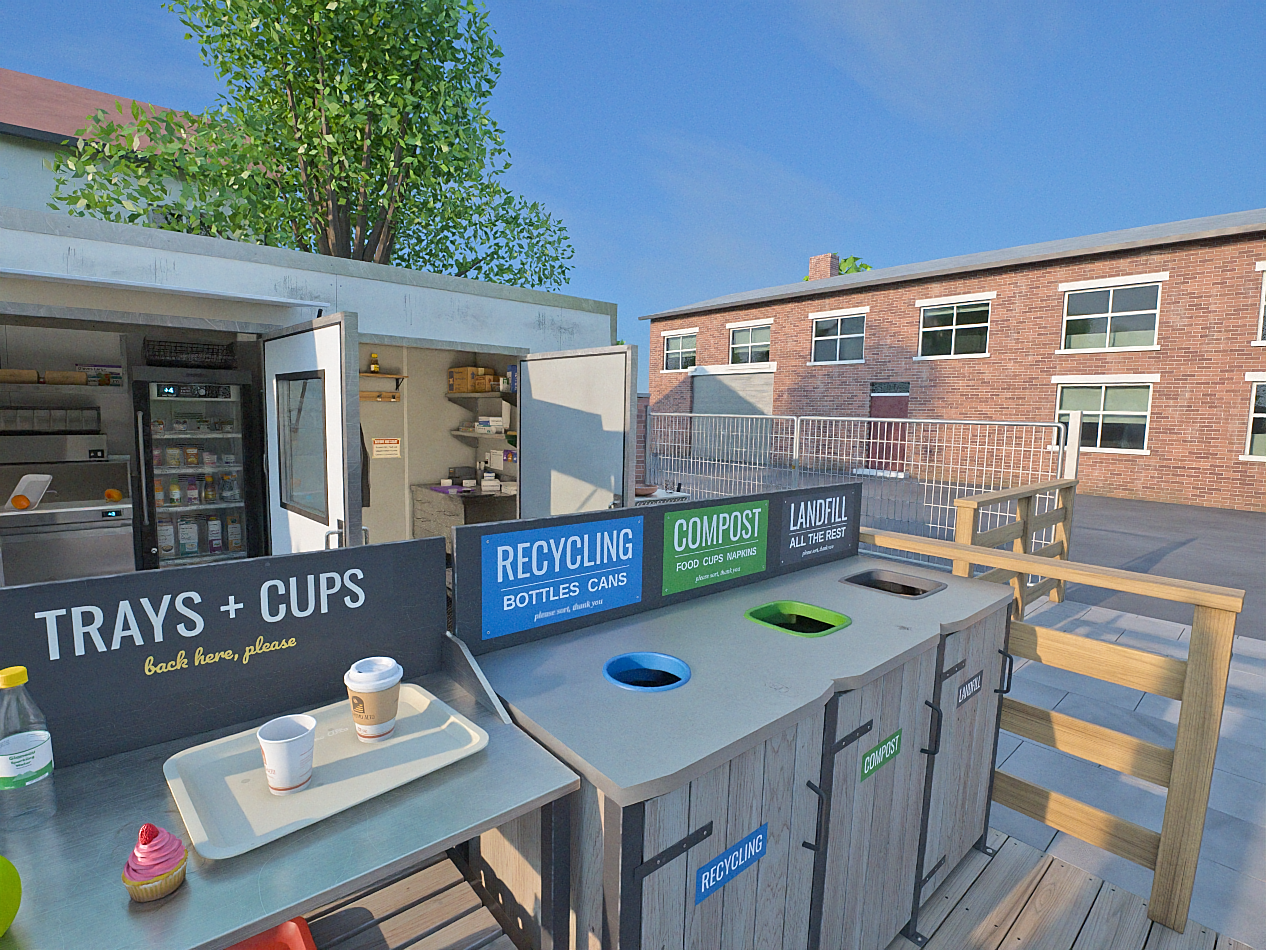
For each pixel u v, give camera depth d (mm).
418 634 1265
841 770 1313
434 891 1166
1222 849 2043
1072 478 4908
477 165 8379
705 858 1025
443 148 7713
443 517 4389
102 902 656
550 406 3086
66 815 796
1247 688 3340
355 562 1167
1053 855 2035
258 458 4030
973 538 3481
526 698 1150
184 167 6323
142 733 965
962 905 1822
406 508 4818
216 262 2371
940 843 1774
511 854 1191
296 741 853
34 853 722
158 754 953
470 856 1347
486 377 4499
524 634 1419
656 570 1683
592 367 2836
